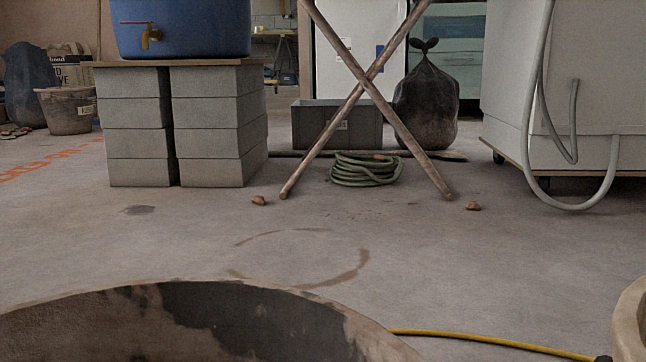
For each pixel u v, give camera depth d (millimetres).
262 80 1799
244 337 301
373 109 1909
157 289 302
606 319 724
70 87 2804
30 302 280
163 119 1475
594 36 1149
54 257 988
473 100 3377
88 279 886
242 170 1487
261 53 7634
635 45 1146
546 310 752
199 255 986
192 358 309
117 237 1095
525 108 1153
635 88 1173
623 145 1220
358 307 771
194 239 1075
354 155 1639
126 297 299
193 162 1489
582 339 674
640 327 266
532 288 824
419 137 1942
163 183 1519
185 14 1372
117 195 1438
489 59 1639
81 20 3481
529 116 1153
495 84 1562
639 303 268
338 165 1529
